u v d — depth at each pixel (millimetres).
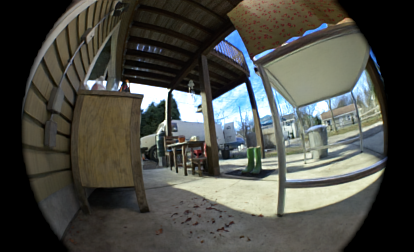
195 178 1618
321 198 350
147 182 1390
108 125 568
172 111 10444
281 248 182
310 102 1157
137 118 700
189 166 1925
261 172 1400
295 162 1461
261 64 539
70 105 396
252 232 348
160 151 3370
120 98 642
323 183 267
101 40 552
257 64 558
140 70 2767
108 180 495
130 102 686
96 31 365
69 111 379
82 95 446
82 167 394
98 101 534
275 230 306
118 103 629
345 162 539
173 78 3427
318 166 882
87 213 302
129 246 221
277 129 490
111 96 600
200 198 868
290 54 403
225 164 2756
